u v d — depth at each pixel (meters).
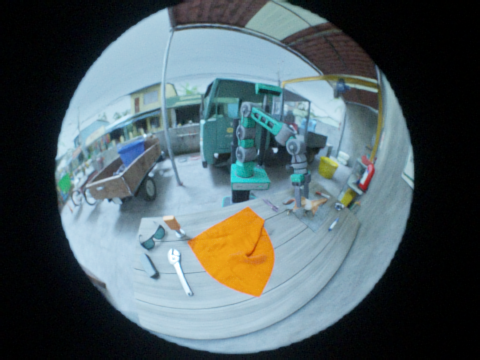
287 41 0.693
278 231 0.401
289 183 2.075
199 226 0.424
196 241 0.356
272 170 2.557
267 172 2.464
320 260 0.228
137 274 0.139
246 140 0.654
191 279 0.212
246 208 0.527
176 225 0.321
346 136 3.030
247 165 0.748
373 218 0.146
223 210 0.516
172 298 0.120
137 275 0.135
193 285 0.192
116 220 0.893
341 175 2.415
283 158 2.391
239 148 0.696
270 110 1.638
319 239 0.318
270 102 1.549
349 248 0.198
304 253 0.283
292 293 0.147
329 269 0.170
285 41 0.718
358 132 2.215
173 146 3.217
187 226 0.415
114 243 0.547
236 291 0.189
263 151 0.830
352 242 0.214
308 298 0.101
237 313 0.108
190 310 0.096
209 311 0.108
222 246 0.348
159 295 0.108
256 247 0.342
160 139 2.900
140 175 1.134
